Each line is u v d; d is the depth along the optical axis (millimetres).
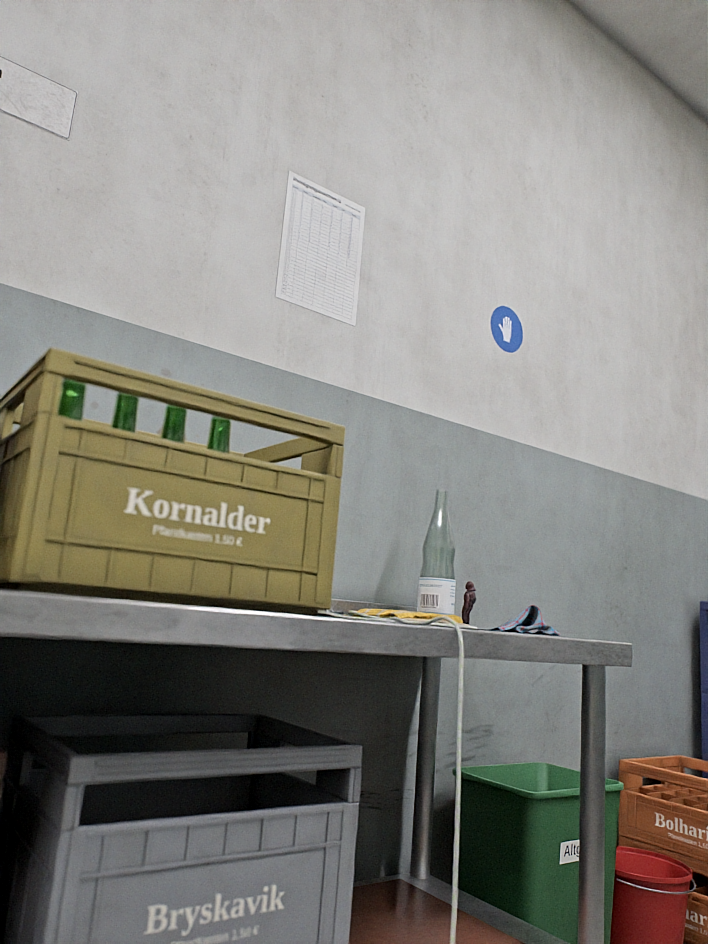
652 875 1753
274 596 909
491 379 1879
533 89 2140
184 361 1373
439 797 1613
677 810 1804
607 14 2349
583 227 2208
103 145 1328
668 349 2418
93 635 714
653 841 1838
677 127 2638
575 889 1452
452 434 1772
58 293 1248
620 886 1604
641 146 2470
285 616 844
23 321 1208
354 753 996
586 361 2136
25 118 1249
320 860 946
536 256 2053
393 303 1707
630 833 1891
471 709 1702
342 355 1599
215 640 789
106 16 1362
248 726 1219
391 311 1701
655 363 2359
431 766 1502
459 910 1306
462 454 1784
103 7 1360
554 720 1868
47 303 1235
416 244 1776
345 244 1640
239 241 1476
